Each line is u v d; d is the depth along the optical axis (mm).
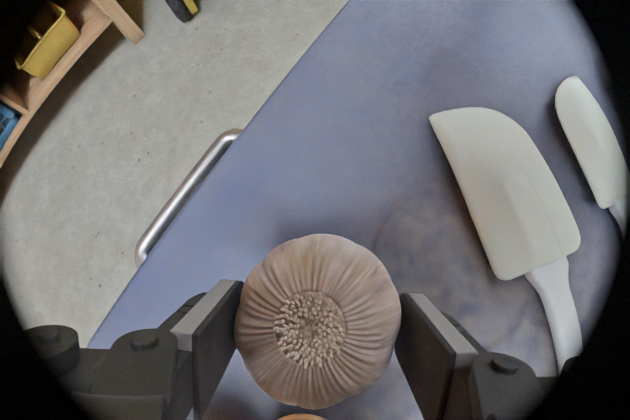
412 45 170
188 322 60
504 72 156
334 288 67
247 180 160
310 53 180
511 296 122
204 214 158
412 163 149
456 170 137
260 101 916
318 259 72
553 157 137
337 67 174
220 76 973
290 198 153
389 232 140
